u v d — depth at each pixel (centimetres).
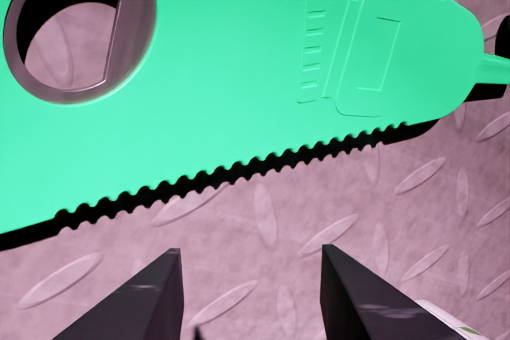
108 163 20.6
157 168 21.5
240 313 28.9
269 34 20.8
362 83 23.4
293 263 28.8
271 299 29.3
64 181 20.2
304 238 28.4
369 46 22.7
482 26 27.0
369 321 9.9
